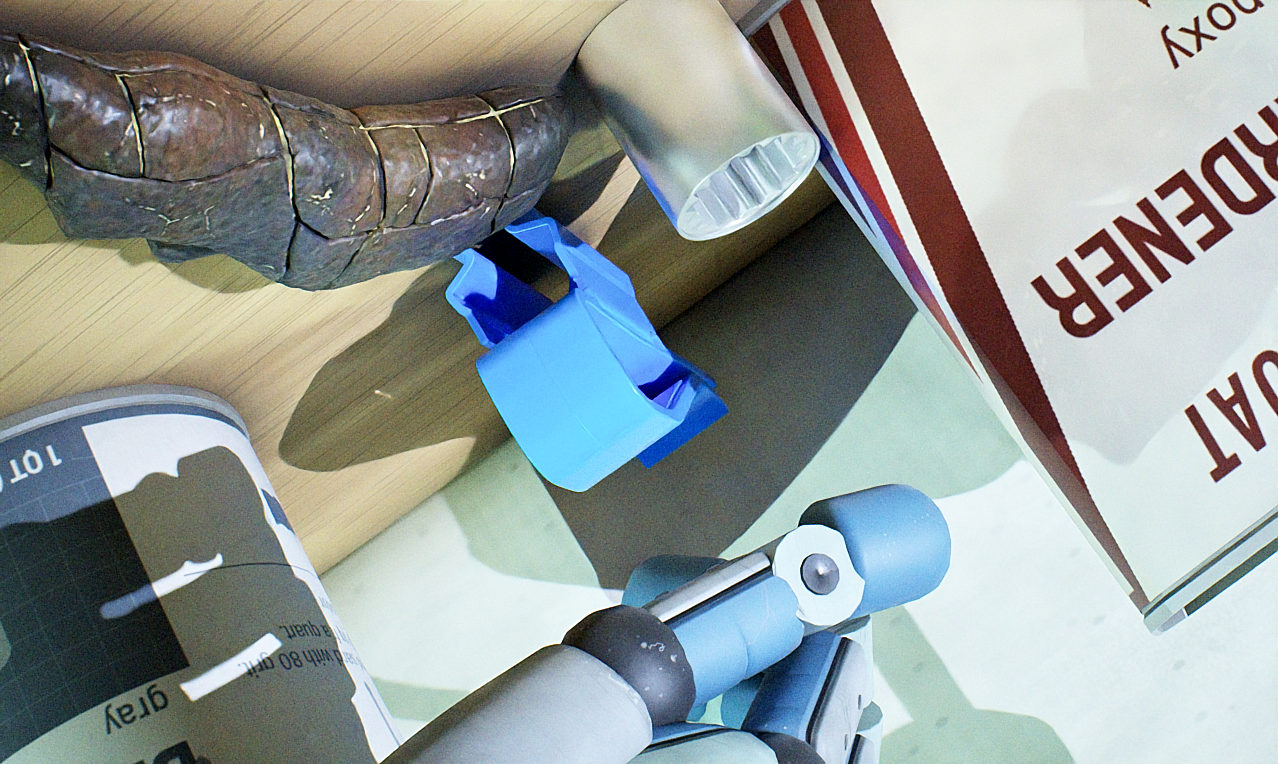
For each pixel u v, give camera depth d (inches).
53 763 11.82
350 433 17.39
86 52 10.15
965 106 14.28
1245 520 12.58
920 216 14.15
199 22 10.94
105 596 12.60
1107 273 13.50
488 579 19.77
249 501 14.28
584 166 15.73
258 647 13.00
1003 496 18.55
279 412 16.07
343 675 13.62
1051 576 18.12
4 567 12.57
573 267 14.85
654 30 13.71
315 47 11.92
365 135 12.20
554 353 13.85
